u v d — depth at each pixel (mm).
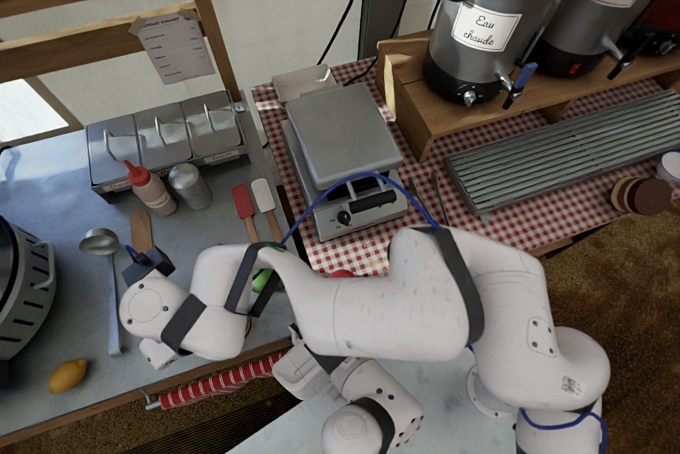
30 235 751
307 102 748
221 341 410
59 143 929
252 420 1345
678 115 947
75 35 712
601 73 869
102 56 767
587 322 1500
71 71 934
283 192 1743
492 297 388
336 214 766
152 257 551
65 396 687
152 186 746
